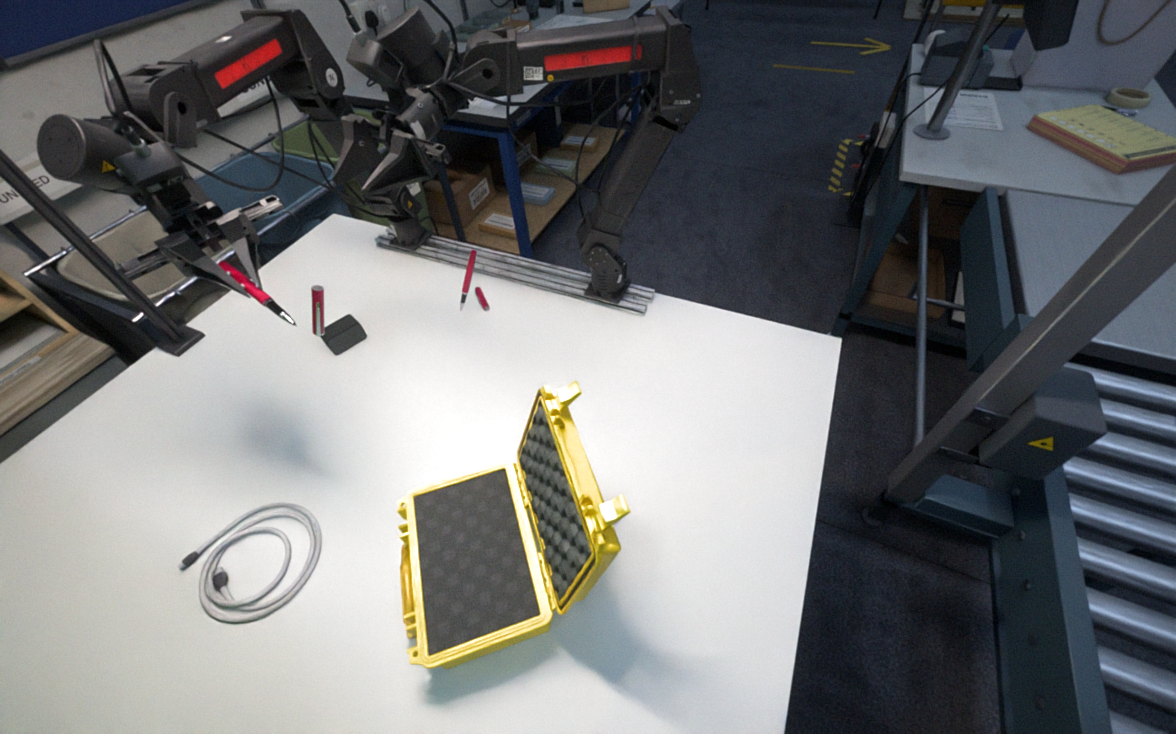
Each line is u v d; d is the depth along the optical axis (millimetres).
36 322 1055
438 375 830
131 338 1456
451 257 1015
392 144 560
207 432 781
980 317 1087
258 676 551
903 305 1742
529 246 2015
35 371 988
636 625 561
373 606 593
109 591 624
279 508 686
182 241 504
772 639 544
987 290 1094
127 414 816
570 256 2358
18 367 983
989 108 1572
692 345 839
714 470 683
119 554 656
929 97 1492
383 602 595
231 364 878
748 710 503
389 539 647
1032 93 1624
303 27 666
